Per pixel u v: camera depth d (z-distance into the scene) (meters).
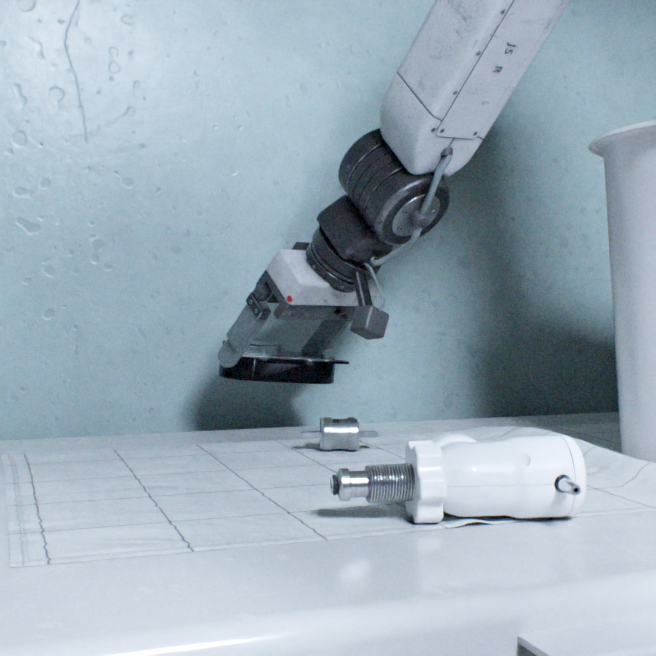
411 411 1.154
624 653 0.427
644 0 1.245
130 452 0.818
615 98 1.236
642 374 0.734
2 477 0.711
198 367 1.060
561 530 0.565
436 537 0.547
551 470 0.569
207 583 0.459
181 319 1.051
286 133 1.083
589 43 1.218
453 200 1.161
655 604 0.474
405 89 0.772
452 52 0.728
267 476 0.717
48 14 0.987
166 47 1.031
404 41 1.128
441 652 0.433
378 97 1.120
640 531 0.564
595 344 1.243
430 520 0.570
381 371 1.138
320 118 1.096
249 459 0.789
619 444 0.879
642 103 1.251
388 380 1.142
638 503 0.635
